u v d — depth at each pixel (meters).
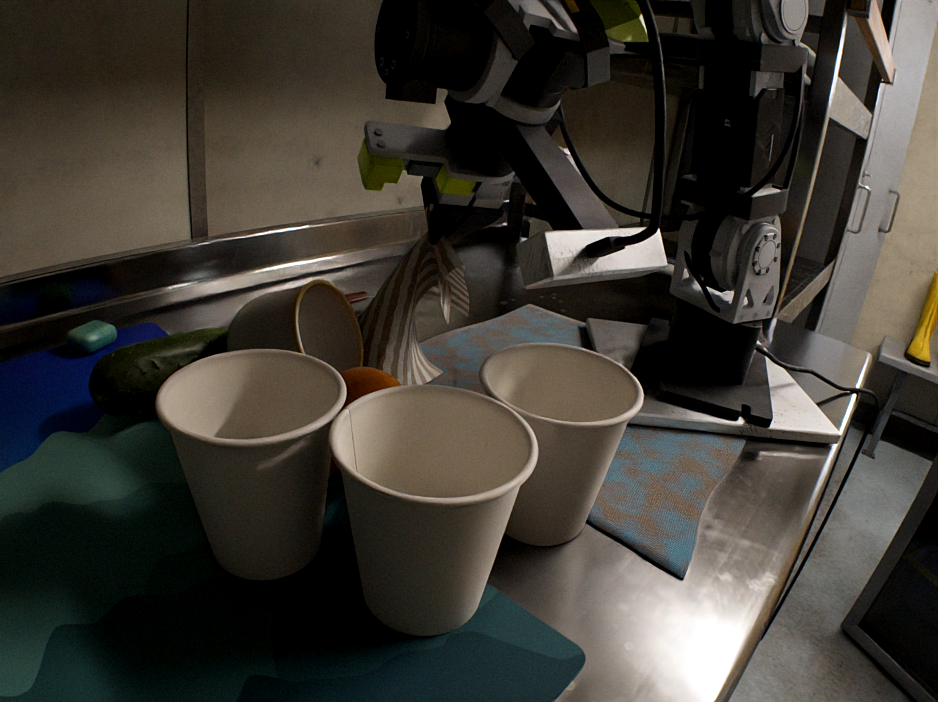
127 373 0.365
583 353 0.348
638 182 1.432
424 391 0.285
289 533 0.269
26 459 0.333
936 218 2.032
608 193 1.331
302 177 0.712
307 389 0.305
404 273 0.455
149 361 0.381
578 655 0.259
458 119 0.345
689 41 0.817
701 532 0.352
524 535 0.329
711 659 0.263
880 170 1.523
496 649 0.259
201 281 0.631
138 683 0.214
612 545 0.337
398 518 0.219
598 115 1.181
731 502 0.383
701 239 0.472
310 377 0.302
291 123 0.670
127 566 0.272
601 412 0.347
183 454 0.243
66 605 0.242
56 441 0.355
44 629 0.226
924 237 2.086
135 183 0.554
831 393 0.559
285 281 0.696
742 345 0.488
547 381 0.360
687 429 0.462
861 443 0.608
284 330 0.383
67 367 0.446
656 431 0.459
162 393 0.253
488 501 0.214
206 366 0.287
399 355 0.462
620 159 1.319
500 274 0.802
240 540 0.262
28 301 0.488
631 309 0.726
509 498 0.233
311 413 0.307
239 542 0.263
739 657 0.265
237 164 0.637
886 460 2.166
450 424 0.290
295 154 0.691
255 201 0.674
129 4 0.474
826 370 0.614
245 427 0.312
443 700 0.231
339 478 0.363
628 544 0.336
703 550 0.337
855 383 0.589
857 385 0.586
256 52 0.599
